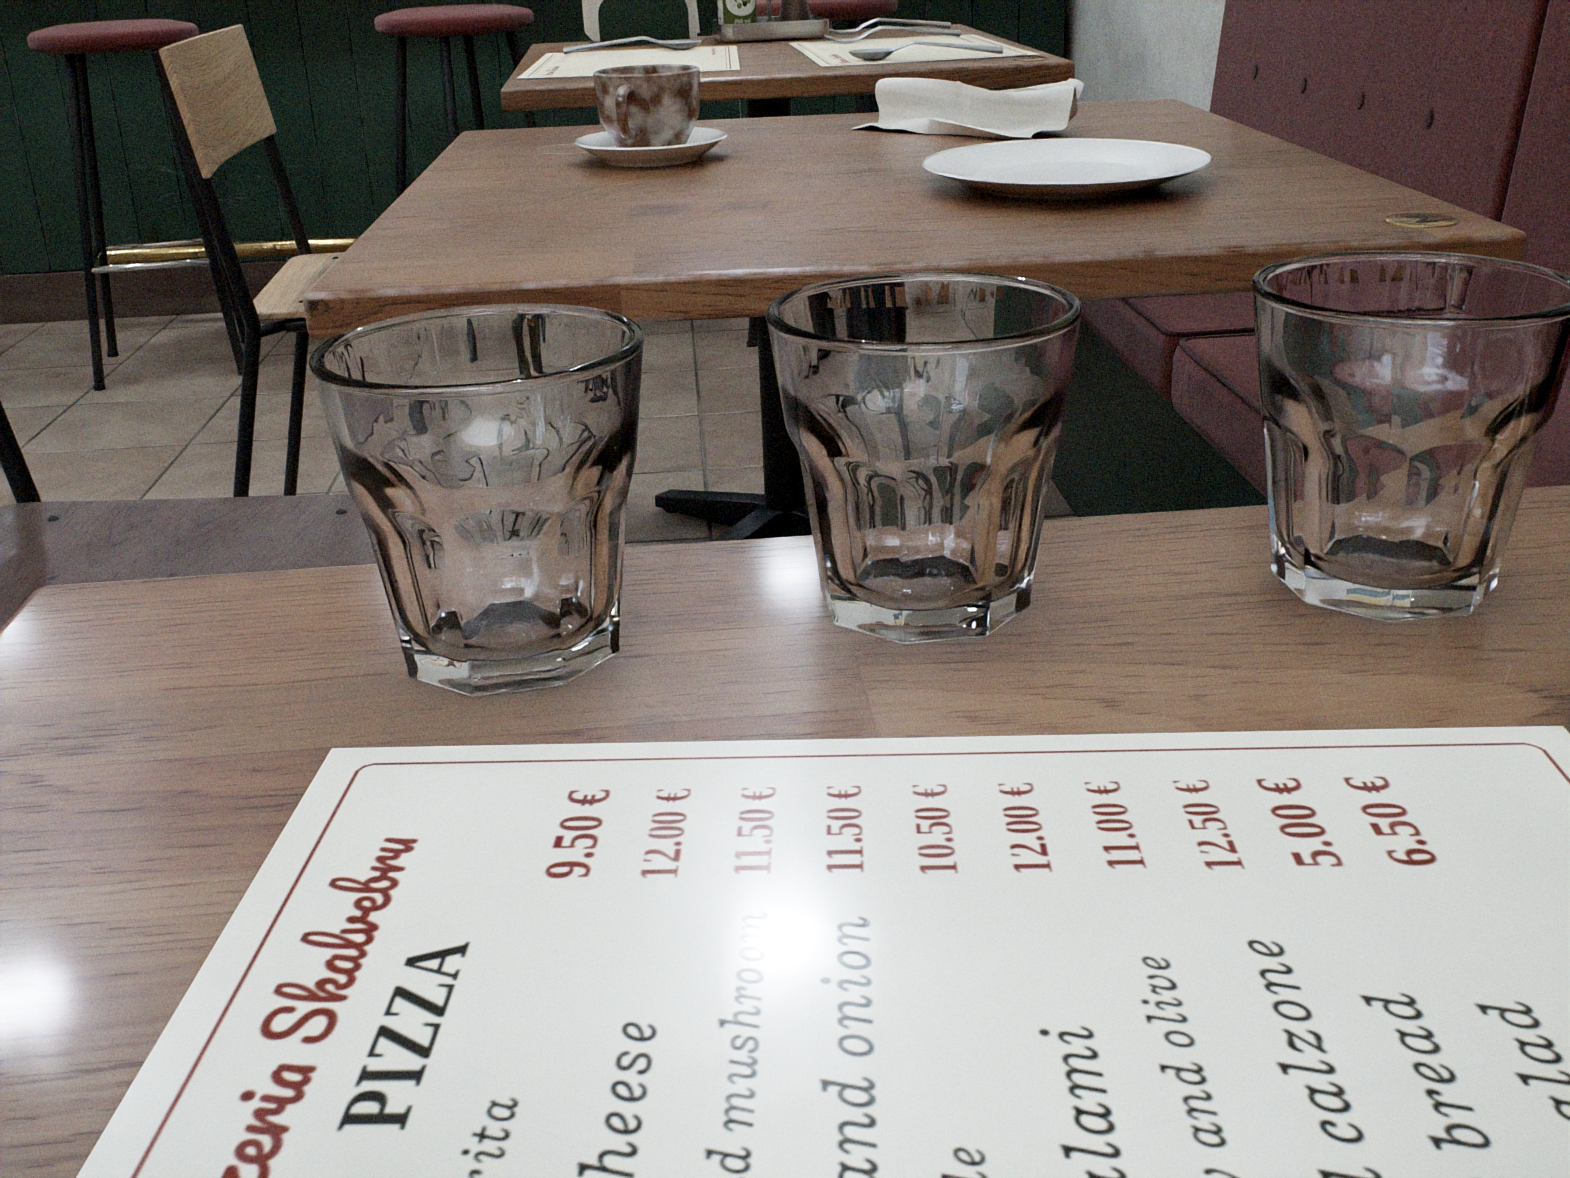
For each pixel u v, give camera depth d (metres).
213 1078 0.279
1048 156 1.175
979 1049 0.278
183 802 0.369
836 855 0.337
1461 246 0.908
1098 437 2.392
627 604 0.466
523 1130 0.264
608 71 1.292
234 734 0.400
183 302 4.133
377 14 3.907
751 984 0.297
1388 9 2.107
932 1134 0.259
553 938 0.313
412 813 0.359
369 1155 0.260
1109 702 0.398
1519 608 0.440
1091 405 2.421
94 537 1.361
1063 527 0.510
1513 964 0.294
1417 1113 0.260
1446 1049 0.274
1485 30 1.860
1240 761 0.367
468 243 0.993
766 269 0.891
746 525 2.430
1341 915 0.310
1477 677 0.403
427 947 0.312
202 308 4.142
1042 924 0.311
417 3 3.905
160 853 0.349
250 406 2.149
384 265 0.939
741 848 0.340
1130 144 1.172
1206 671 0.412
